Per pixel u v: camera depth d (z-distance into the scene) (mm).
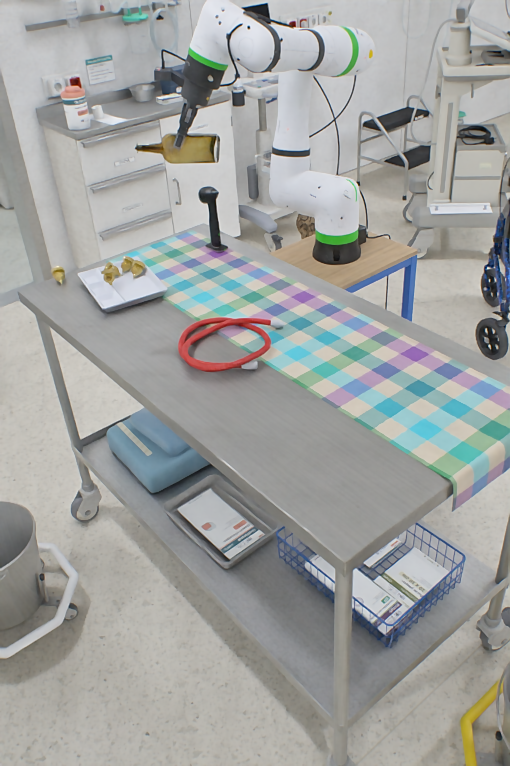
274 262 2027
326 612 1760
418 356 1595
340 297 1838
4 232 4636
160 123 3478
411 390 1492
